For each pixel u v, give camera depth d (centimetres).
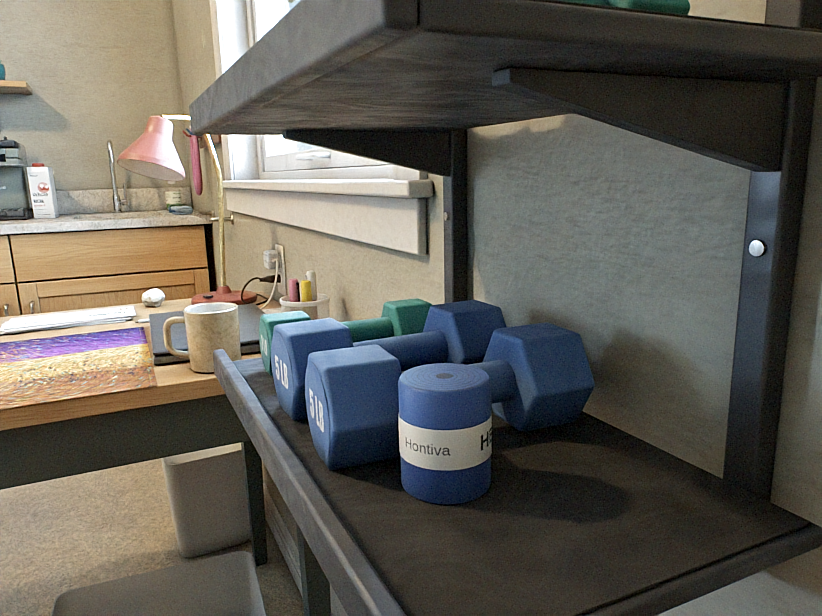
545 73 25.9
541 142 54.0
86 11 260.3
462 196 65.6
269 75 30.3
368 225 89.0
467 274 68.0
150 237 231.7
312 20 23.5
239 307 133.5
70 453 93.1
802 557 36.6
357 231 93.3
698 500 35.5
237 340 98.9
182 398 93.7
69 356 107.9
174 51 276.9
